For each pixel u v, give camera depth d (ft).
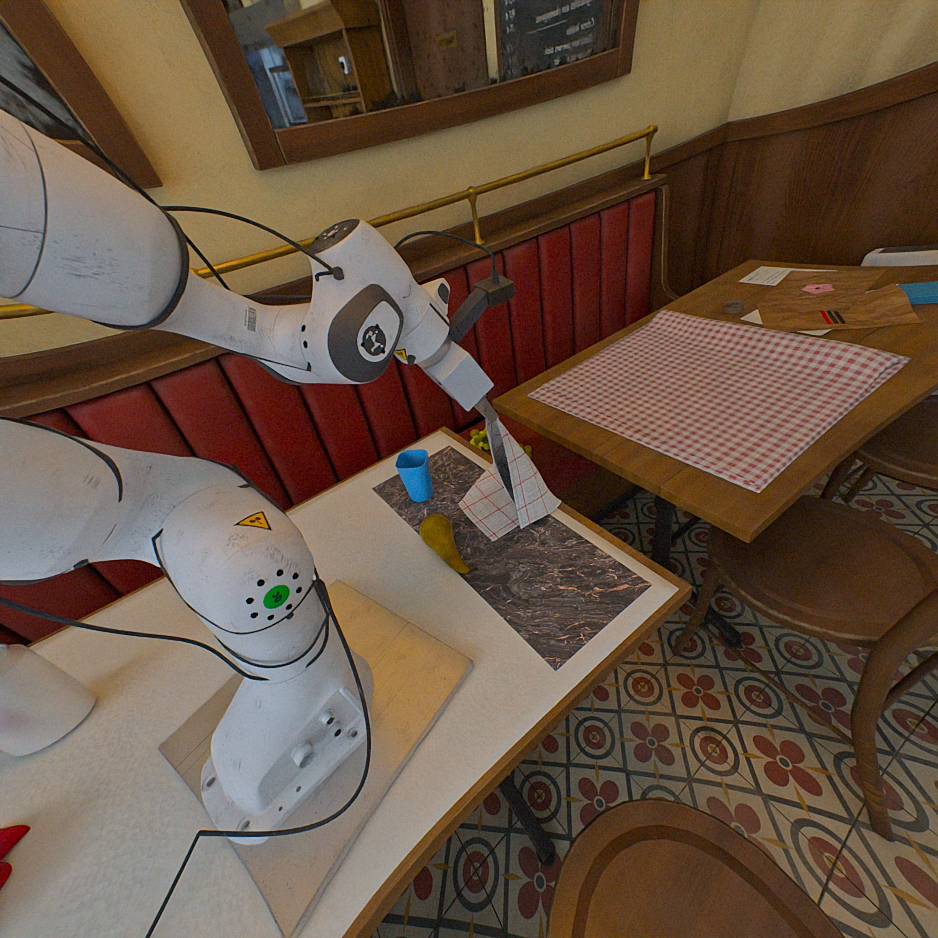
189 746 2.312
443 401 5.563
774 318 4.756
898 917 3.682
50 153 1.184
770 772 4.105
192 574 1.422
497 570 2.859
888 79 6.119
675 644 4.813
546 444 5.334
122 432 3.837
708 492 3.111
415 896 3.842
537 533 3.039
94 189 1.207
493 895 3.773
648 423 3.735
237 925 1.901
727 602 5.247
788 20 6.520
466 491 3.452
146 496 1.536
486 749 2.129
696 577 5.535
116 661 2.805
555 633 2.495
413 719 2.223
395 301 1.930
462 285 5.110
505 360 5.903
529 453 5.123
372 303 1.795
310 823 1.994
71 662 2.863
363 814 1.980
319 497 3.658
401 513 3.374
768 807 3.962
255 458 4.543
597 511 6.012
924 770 4.142
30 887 2.169
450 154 4.927
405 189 4.793
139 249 1.254
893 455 4.482
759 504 2.975
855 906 3.687
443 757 2.131
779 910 2.478
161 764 2.335
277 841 1.978
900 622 2.932
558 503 3.201
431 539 2.931
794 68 6.565
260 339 1.928
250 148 3.870
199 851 2.068
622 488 6.150
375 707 2.292
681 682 4.676
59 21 3.408
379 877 1.883
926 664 3.855
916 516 5.833
